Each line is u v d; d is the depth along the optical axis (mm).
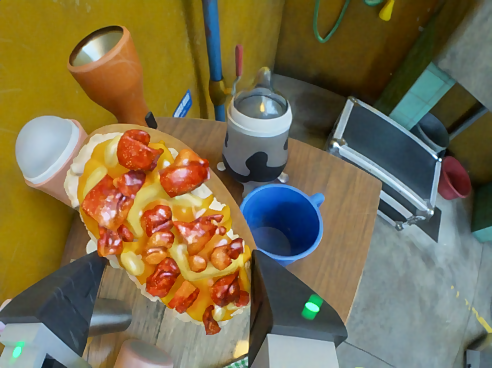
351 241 217
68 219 224
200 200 61
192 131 186
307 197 141
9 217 133
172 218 64
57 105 91
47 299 55
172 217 64
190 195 59
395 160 481
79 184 50
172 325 265
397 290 902
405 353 990
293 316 54
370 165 515
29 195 141
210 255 73
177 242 71
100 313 191
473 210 624
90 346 282
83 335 80
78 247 244
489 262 707
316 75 476
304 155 187
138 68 61
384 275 891
